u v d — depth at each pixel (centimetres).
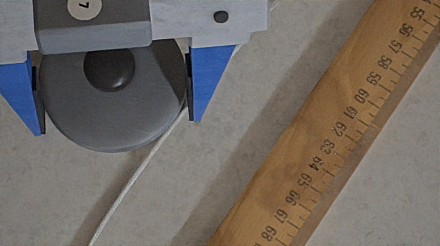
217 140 55.6
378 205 54.9
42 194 54.8
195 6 46.6
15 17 46.0
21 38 47.0
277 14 57.2
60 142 55.4
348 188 55.1
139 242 54.3
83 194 54.8
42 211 54.6
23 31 46.7
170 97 54.7
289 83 56.4
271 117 55.9
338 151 54.9
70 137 54.4
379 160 55.5
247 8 47.0
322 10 57.3
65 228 54.4
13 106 52.1
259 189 54.4
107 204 54.7
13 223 54.4
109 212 54.3
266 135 55.7
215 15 47.0
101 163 55.2
